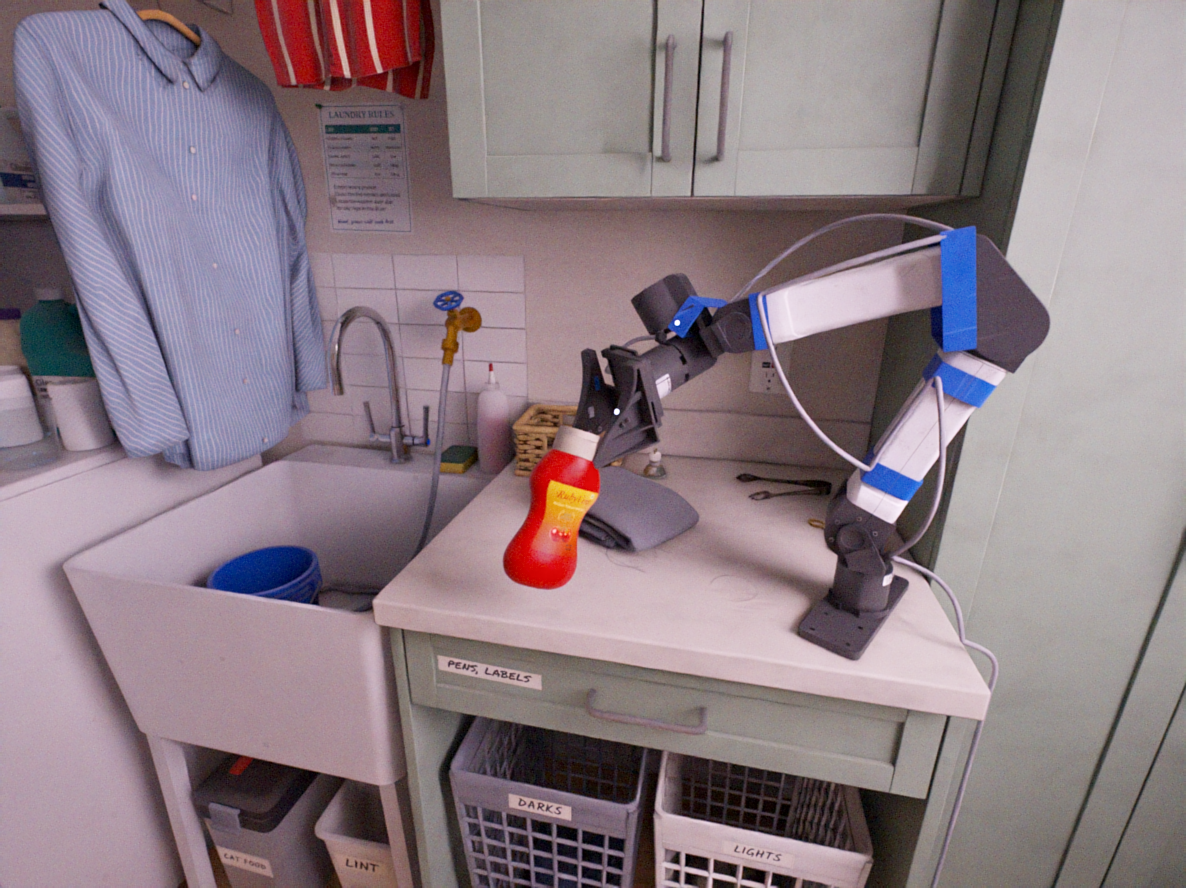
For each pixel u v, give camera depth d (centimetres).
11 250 147.3
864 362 111.5
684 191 78.7
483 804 91.4
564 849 127.8
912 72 69.6
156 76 91.4
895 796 78.9
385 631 81.2
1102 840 84.9
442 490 126.2
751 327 63.4
